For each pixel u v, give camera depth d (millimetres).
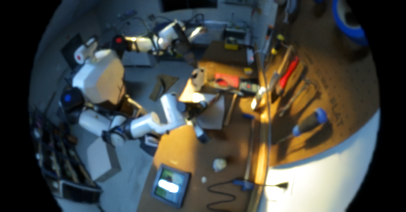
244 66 896
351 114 56
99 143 1156
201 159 500
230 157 495
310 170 149
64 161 544
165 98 353
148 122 341
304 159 192
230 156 498
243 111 641
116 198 859
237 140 543
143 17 1978
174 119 341
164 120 1651
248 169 439
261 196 330
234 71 858
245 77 812
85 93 263
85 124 236
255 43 1054
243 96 706
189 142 554
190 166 481
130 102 668
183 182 420
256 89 683
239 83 770
